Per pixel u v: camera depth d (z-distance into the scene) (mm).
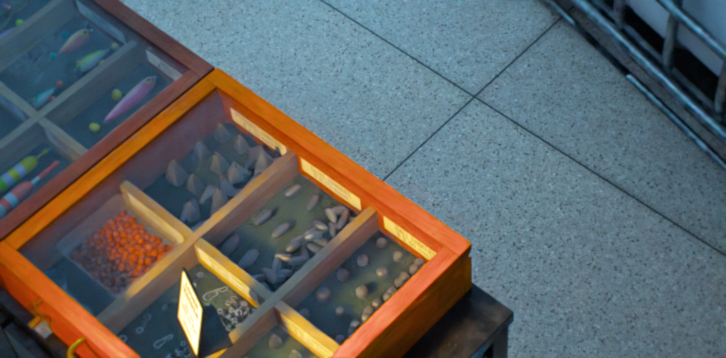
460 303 1624
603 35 3186
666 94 3070
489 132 3038
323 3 3305
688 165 2950
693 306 2743
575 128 3030
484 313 1613
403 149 3026
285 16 3287
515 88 3109
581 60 3145
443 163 2996
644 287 2777
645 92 3055
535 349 2709
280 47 3229
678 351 2686
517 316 2756
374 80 3150
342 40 3230
